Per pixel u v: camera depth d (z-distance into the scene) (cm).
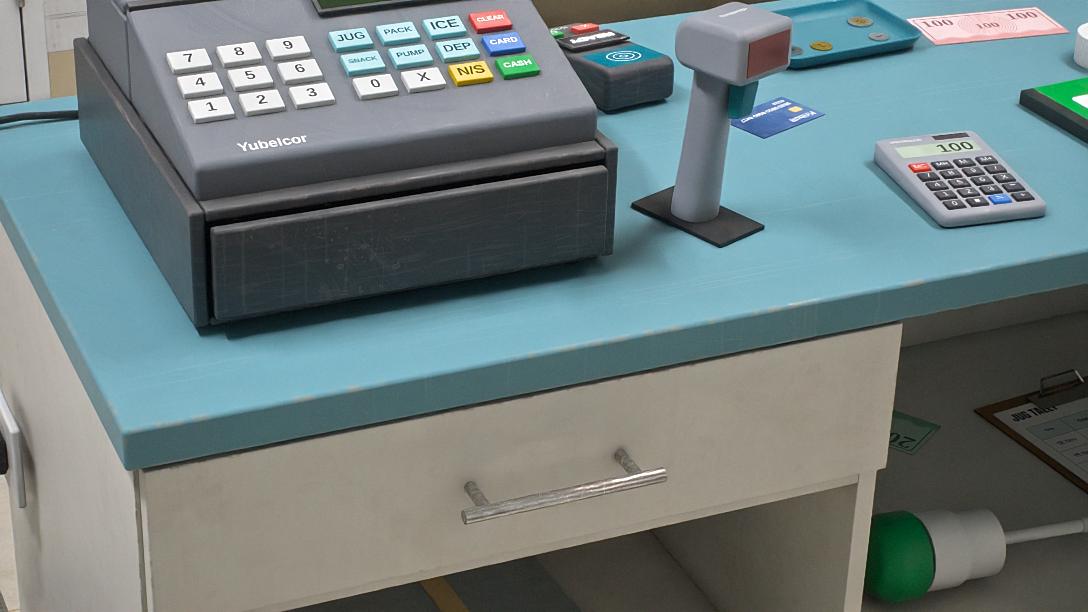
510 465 178.2
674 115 214.3
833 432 190.3
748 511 217.3
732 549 222.0
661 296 182.8
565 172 180.8
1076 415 252.0
